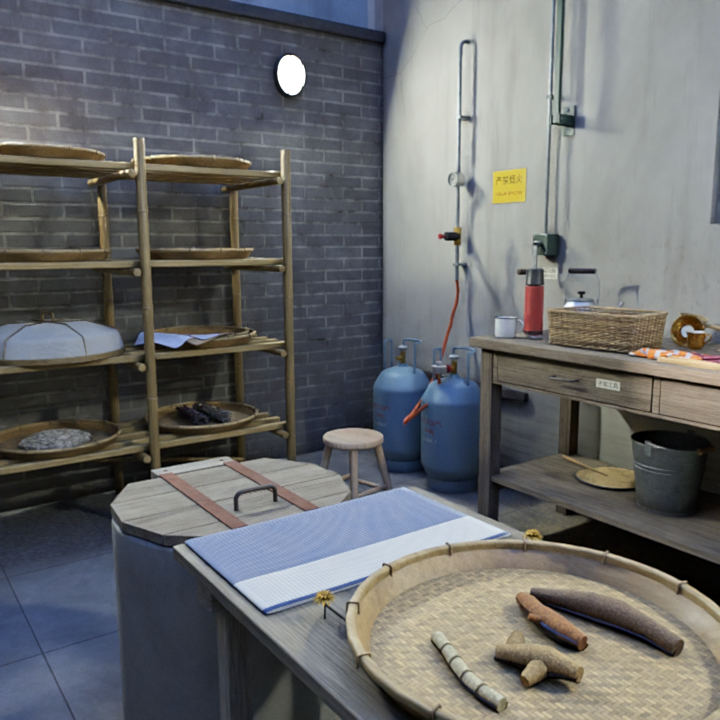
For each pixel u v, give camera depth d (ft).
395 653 3.129
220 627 4.132
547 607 3.328
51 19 10.180
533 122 10.688
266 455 13.095
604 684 2.903
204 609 4.949
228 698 4.135
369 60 13.277
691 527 7.666
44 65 10.204
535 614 3.269
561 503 8.477
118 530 5.265
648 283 9.393
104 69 10.668
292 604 3.566
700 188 8.703
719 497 8.569
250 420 10.918
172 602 4.987
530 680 2.857
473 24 11.488
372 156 13.586
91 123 10.661
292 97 12.395
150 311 9.484
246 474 6.171
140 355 9.661
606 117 9.670
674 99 8.865
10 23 9.897
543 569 3.920
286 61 12.089
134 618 5.206
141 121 11.070
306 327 13.235
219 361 12.327
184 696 5.085
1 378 10.403
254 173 10.268
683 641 3.103
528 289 9.449
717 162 8.574
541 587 3.726
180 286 11.761
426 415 11.334
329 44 12.760
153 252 10.024
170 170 9.572
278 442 13.206
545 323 10.863
